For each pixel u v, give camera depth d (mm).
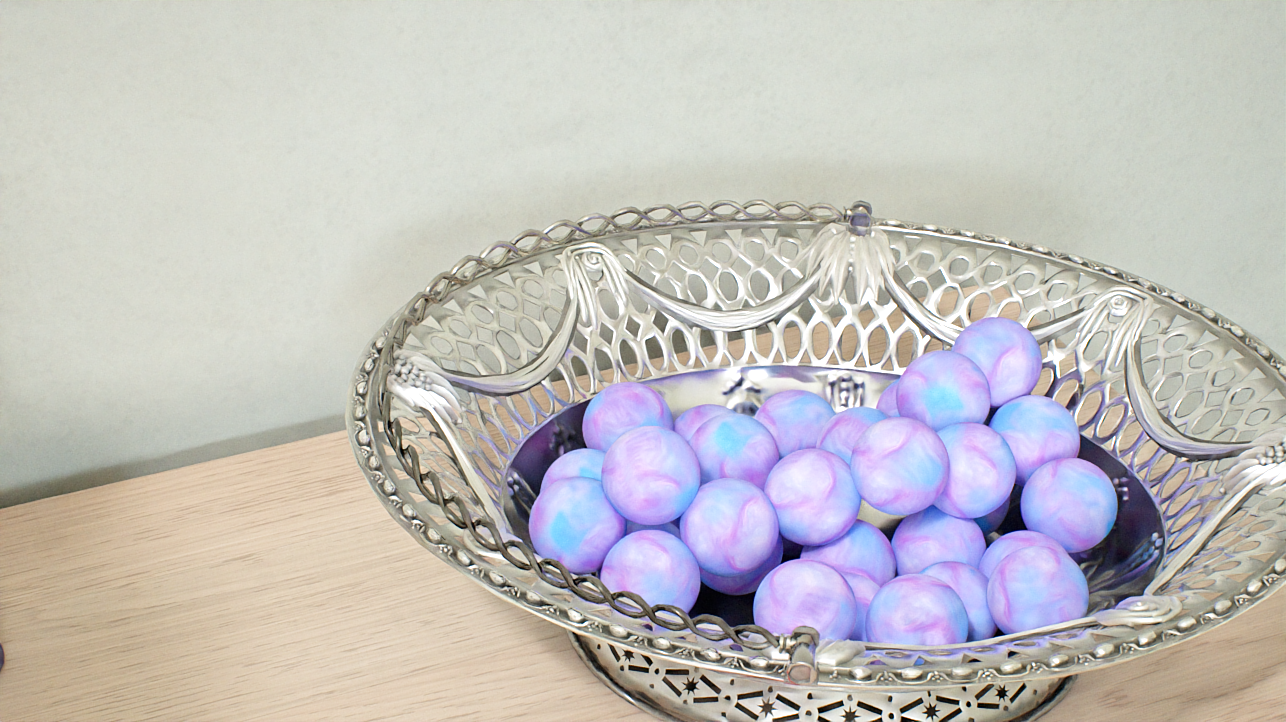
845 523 792
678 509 779
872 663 785
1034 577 762
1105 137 1085
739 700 791
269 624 845
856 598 775
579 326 879
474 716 802
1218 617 697
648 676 806
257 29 872
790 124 1003
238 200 908
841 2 979
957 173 1058
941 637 748
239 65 877
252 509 907
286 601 857
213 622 846
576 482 792
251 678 819
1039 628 718
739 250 905
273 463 935
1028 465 832
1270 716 805
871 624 758
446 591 863
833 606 744
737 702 810
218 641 837
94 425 936
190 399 949
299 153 909
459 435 816
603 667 819
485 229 965
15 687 814
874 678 674
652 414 844
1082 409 973
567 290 880
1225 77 1097
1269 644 839
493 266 864
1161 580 746
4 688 813
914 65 1014
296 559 879
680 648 684
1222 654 834
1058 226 1103
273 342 951
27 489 939
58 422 928
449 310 853
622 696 810
